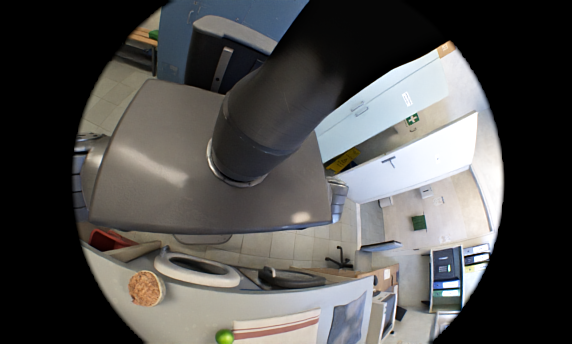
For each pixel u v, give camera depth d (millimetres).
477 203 1353
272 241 1335
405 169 1435
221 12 504
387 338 570
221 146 86
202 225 96
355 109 1126
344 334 411
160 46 623
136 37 515
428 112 1285
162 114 96
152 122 89
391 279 1191
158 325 143
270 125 62
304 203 166
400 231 2780
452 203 1876
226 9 489
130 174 70
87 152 56
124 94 746
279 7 502
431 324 511
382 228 3101
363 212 2647
